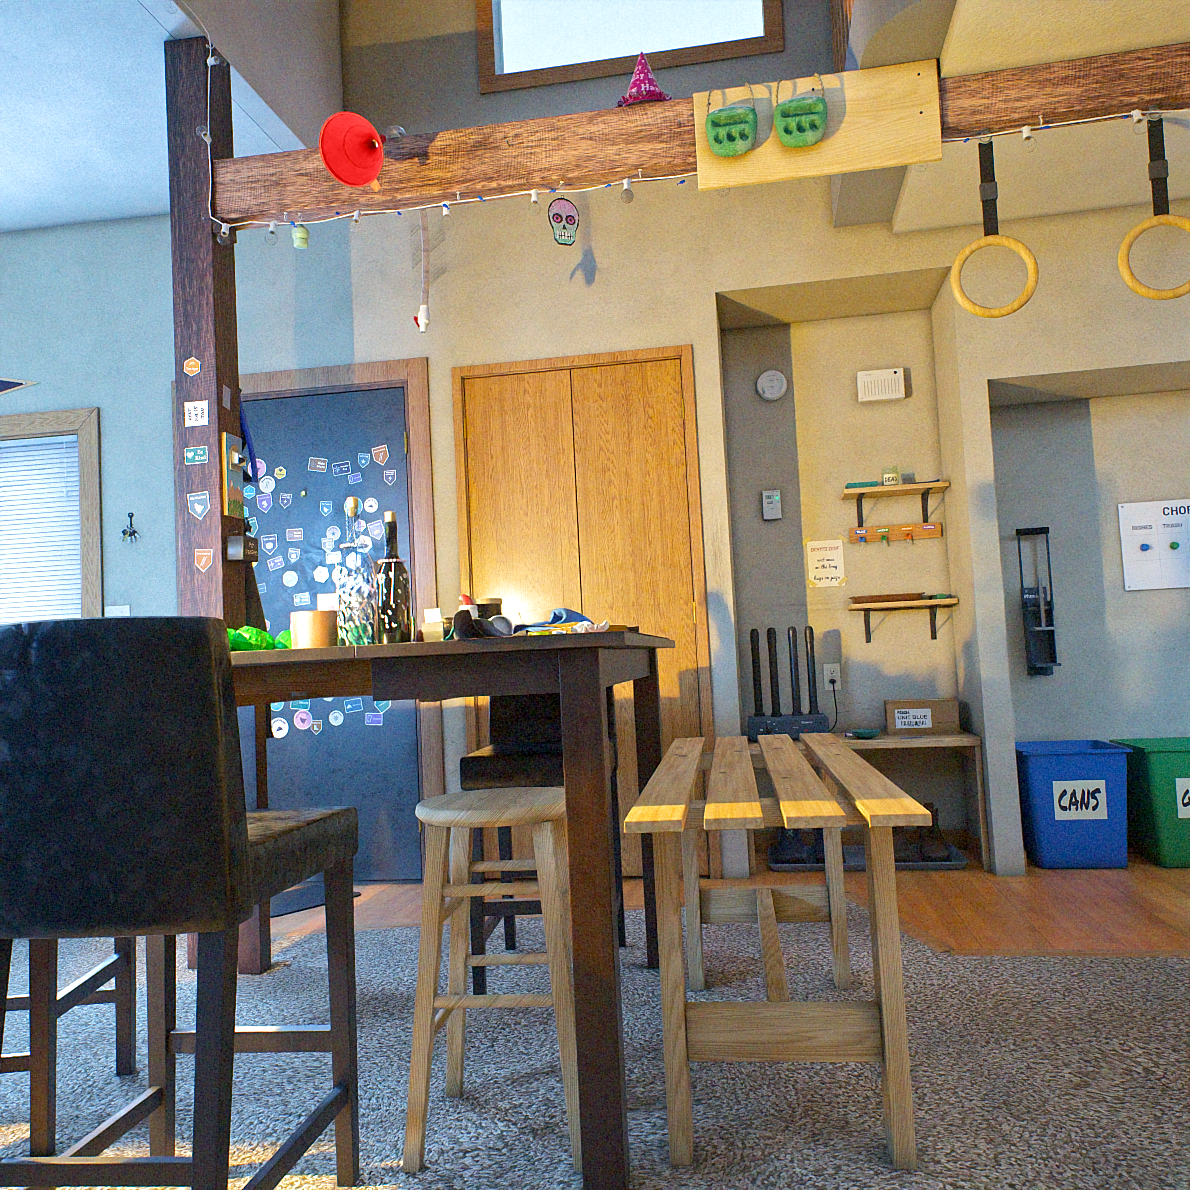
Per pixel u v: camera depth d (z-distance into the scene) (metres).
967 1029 2.323
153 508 4.436
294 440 4.352
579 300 4.184
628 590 4.084
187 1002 2.797
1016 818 3.802
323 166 3.213
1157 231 3.842
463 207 4.287
